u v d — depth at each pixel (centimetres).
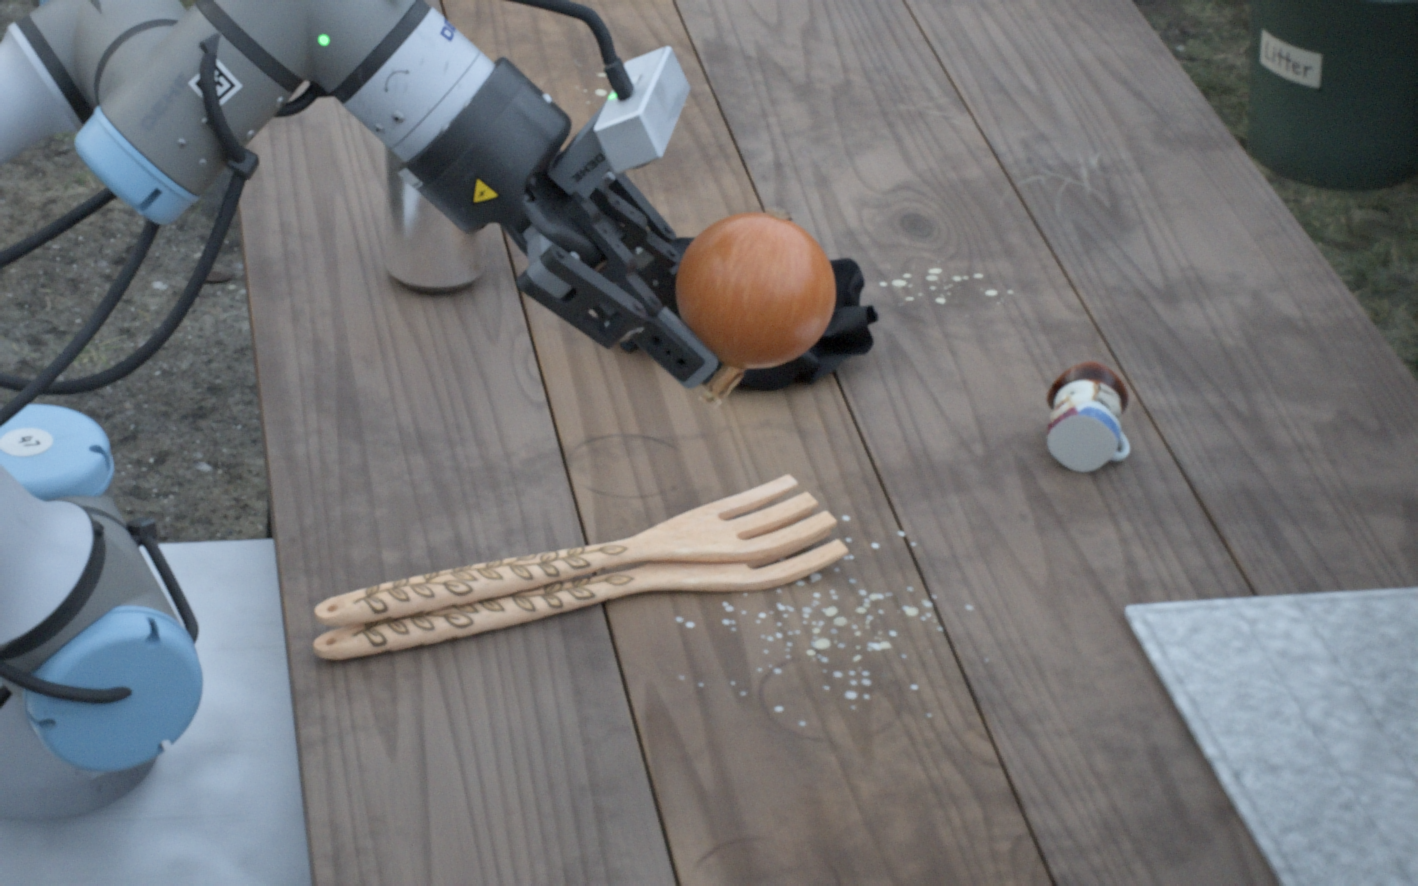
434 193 145.3
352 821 150.4
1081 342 192.5
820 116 220.2
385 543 171.6
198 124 143.4
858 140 216.9
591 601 166.1
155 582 160.4
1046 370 189.4
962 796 152.8
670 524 170.8
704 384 187.3
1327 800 152.3
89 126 145.2
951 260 201.6
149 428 325.7
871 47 230.7
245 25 142.8
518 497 175.9
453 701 159.0
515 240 144.4
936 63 228.3
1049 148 216.2
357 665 161.6
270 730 178.5
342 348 190.4
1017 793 153.2
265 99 144.2
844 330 188.3
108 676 154.3
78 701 153.2
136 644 154.0
